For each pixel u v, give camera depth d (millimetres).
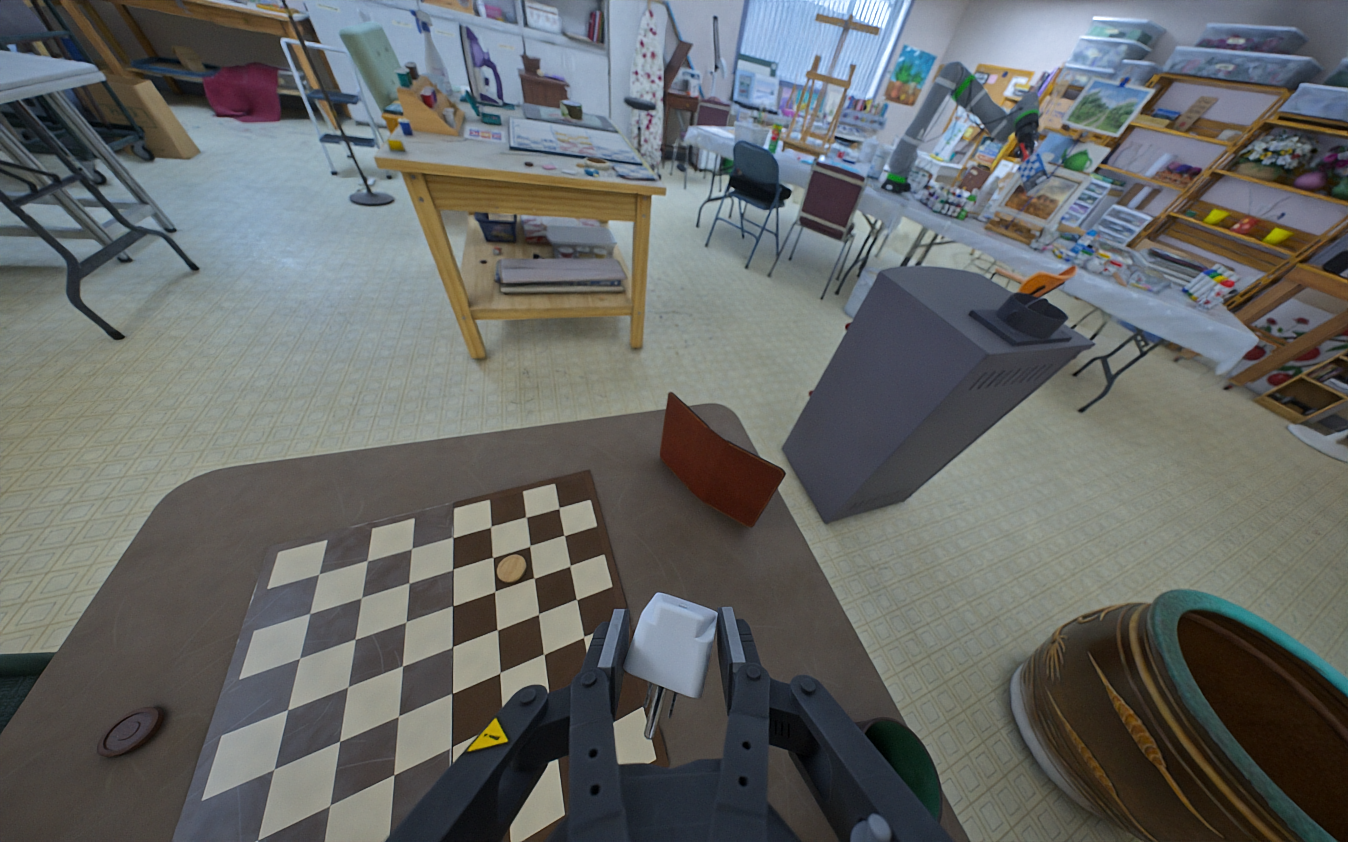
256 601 363
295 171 2614
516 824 297
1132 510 1781
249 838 269
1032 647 1213
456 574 413
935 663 1120
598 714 109
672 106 4131
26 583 862
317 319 1639
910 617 1205
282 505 431
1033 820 908
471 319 1500
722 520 526
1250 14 3015
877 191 2445
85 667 313
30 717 290
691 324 2196
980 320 878
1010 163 4423
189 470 1101
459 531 446
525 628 390
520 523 466
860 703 402
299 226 2132
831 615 462
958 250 4536
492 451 533
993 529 1533
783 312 2525
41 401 1160
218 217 2042
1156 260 2324
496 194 1227
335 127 3321
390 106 2108
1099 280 1927
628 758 336
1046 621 1287
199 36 3090
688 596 446
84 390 1211
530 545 450
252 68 3045
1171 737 701
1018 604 1313
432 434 1343
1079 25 3930
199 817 271
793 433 1518
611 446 580
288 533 412
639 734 349
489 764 94
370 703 329
